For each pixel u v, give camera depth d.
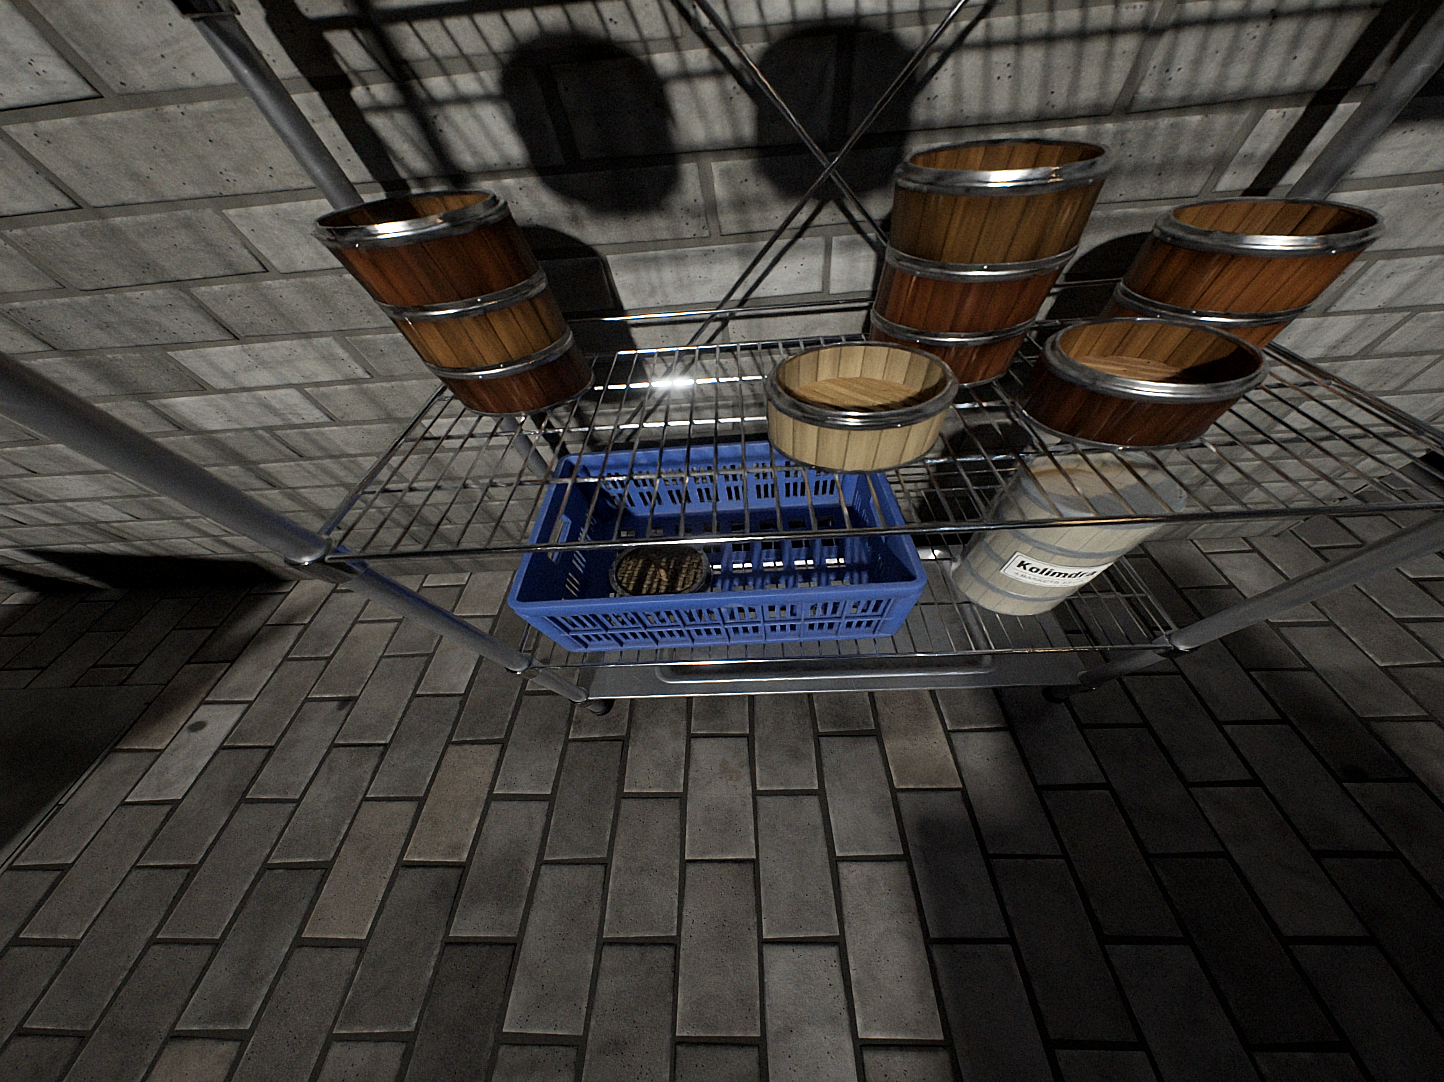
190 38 0.340
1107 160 0.287
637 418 0.676
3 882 0.727
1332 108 0.384
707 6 0.301
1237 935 0.585
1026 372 0.611
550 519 0.552
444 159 0.404
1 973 0.650
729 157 0.408
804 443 0.331
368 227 0.295
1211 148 0.405
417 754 0.818
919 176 0.300
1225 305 0.350
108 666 0.998
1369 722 0.741
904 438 0.314
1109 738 0.753
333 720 0.873
